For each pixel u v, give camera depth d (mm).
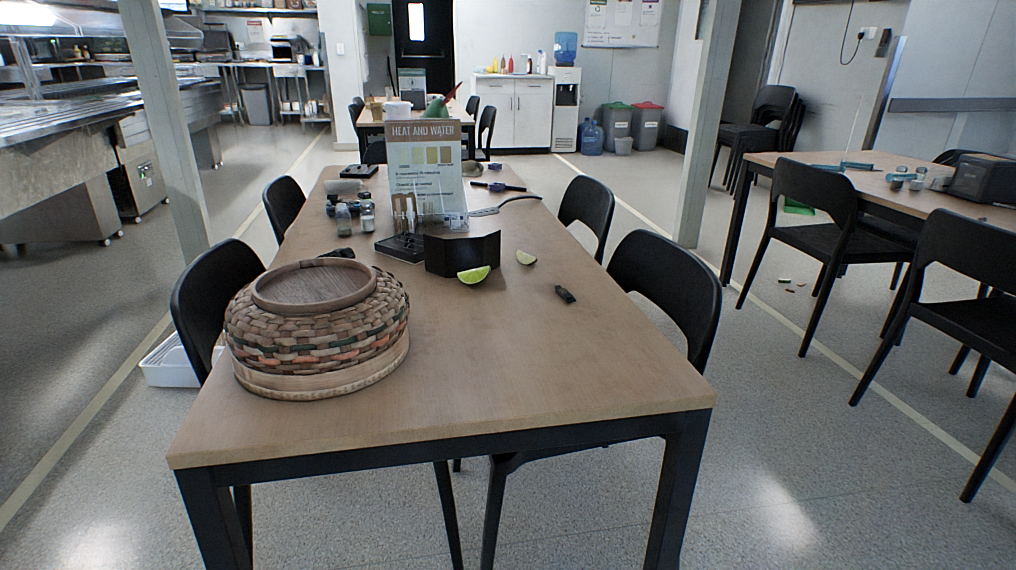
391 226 1553
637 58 6569
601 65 6527
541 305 1099
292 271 939
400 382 845
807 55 4447
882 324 2587
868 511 1542
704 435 863
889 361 2283
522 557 1389
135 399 1971
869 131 3897
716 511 1535
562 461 1709
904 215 1852
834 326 2562
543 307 1091
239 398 801
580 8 6212
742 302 2690
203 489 725
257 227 3786
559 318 1048
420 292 1148
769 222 2498
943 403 2017
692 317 1168
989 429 1883
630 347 952
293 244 1406
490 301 1113
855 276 3126
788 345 2393
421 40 8716
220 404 788
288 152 6309
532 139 6257
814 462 1721
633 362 907
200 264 1145
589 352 935
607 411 798
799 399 2028
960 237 1537
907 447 1792
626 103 6781
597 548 1416
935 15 3591
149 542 1414
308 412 773
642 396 820
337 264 962
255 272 1352
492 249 1239
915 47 3663
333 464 756
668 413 836
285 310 791
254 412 772
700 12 5906
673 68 6644
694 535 1458
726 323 2575
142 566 1350
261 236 3615
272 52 7912
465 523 1484
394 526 1472
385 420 760
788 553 1411
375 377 841
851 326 2564
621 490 1602
